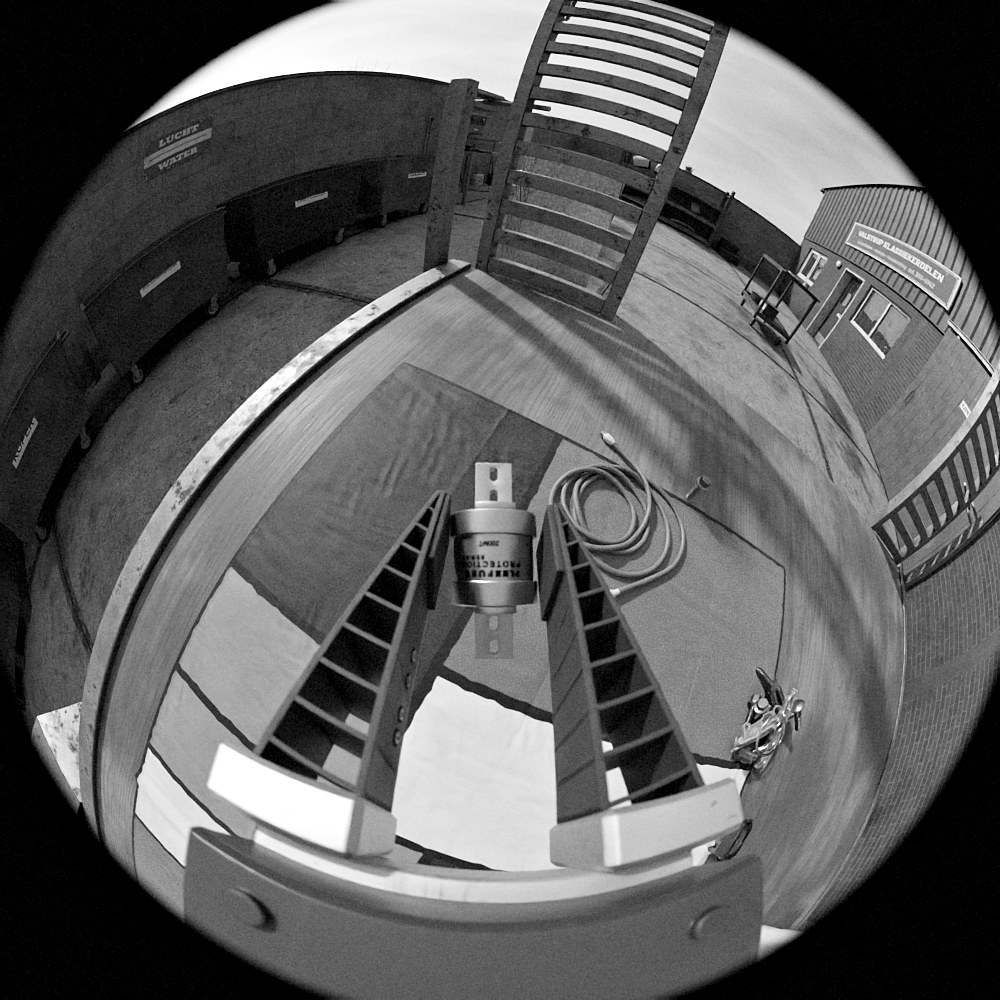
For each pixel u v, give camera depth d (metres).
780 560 0.398
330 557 0.298
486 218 0.533
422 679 0.262
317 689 0.052
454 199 0.483
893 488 1.767
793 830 0.156
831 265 3.068
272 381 0.376
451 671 0.270
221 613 0.242
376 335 0.466
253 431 0.347
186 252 0.725
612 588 0.334
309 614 0.268
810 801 0.183
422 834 0.184
